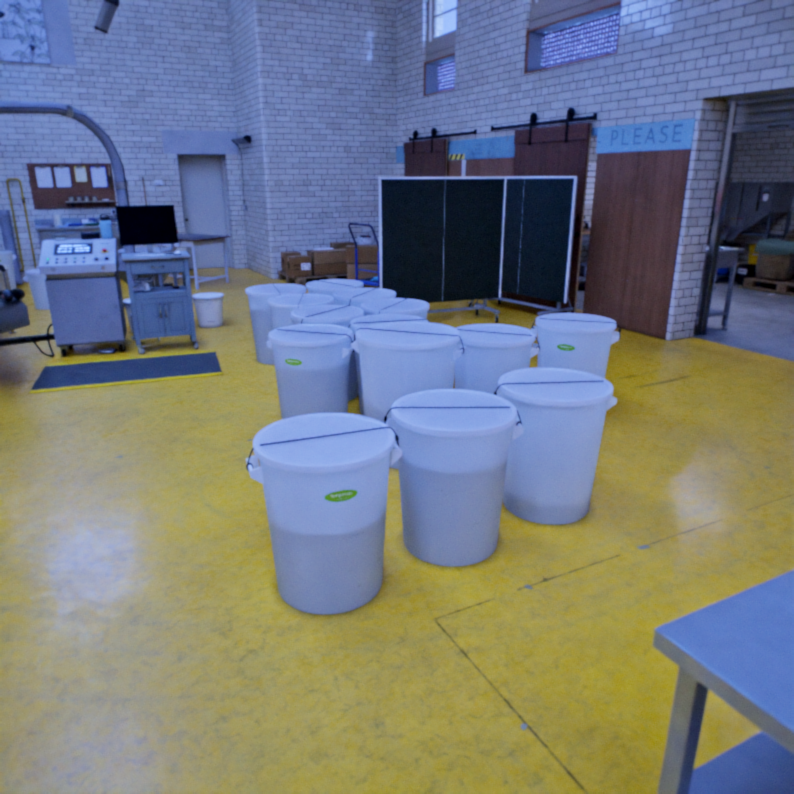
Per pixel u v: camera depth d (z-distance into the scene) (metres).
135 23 10.347
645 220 6.726
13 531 3.122
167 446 4.106
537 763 1.875
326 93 10.454
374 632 2.418
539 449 3.029
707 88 5.909
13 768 1.866
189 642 2.370
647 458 3.904
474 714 2.047
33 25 9.740
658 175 6.500
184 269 6.178
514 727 1.998
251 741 1.952
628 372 5.622
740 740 1.949
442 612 2.528
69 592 2.660
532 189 7.459
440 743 1.943
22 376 5.576
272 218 10.636
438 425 2.634
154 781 1.824
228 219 12.055
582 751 1.914
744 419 4.524
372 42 10.553
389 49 10.711
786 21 5.213
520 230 7.731
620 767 1.862
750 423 4.450
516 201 7.698
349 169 10.988
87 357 6.162
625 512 3.276
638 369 5.708
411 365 3.524
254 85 10.201
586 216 9.858
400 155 11.159
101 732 1.986
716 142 6.202
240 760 1.889
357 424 2.648
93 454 3.991
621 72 6.741
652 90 6.436
